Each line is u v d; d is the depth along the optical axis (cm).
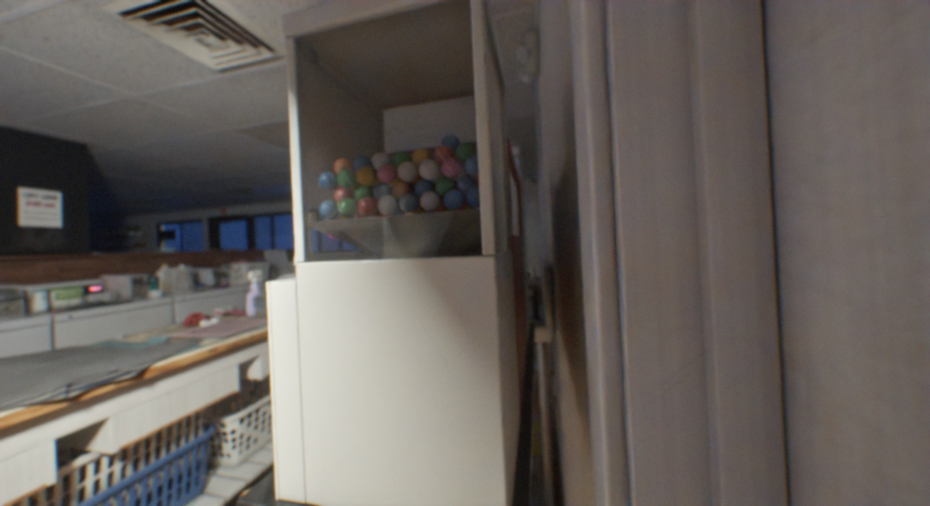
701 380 20.3
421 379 35.3
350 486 37.5
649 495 21.0
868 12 12.9
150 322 253.3
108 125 238.1
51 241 250.5
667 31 20.6
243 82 187.8
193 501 134.5
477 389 33.7
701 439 20.3
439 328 34.7
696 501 20.4
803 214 16.6
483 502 33.7
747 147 18.7
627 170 21.2
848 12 13.7
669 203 20.7
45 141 249.9
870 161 13.1
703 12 19.2
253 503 39.7
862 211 13.6
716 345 19.1
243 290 334.0
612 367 22.6
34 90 185.4
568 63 45.9
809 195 16.1
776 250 18.6
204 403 128.2
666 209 20.7
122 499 111.1
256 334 147.4
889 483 13.0
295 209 39.1
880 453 13.3
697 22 19.3
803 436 17.3
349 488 37.6
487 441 33.5
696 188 20.3
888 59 12.3
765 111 18.5
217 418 150.1
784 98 17.4
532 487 137.2
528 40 151.2
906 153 11.9
